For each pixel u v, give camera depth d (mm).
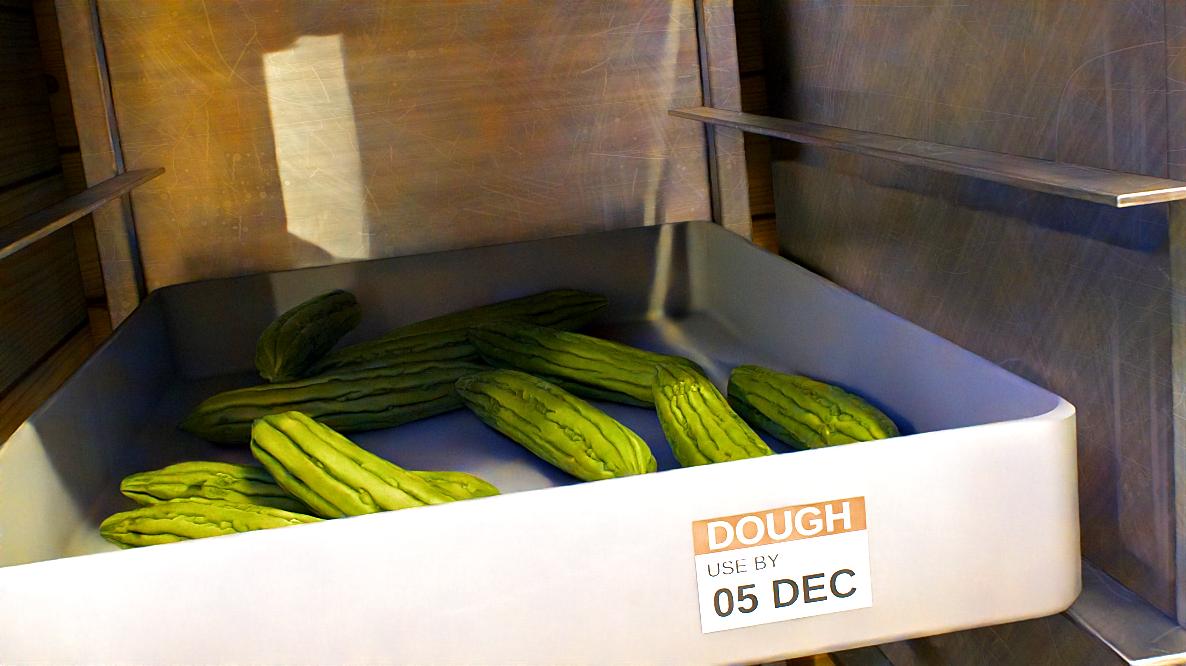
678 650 480
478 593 465
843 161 966
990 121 720
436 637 466
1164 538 601
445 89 1089
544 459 720
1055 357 682
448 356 914
